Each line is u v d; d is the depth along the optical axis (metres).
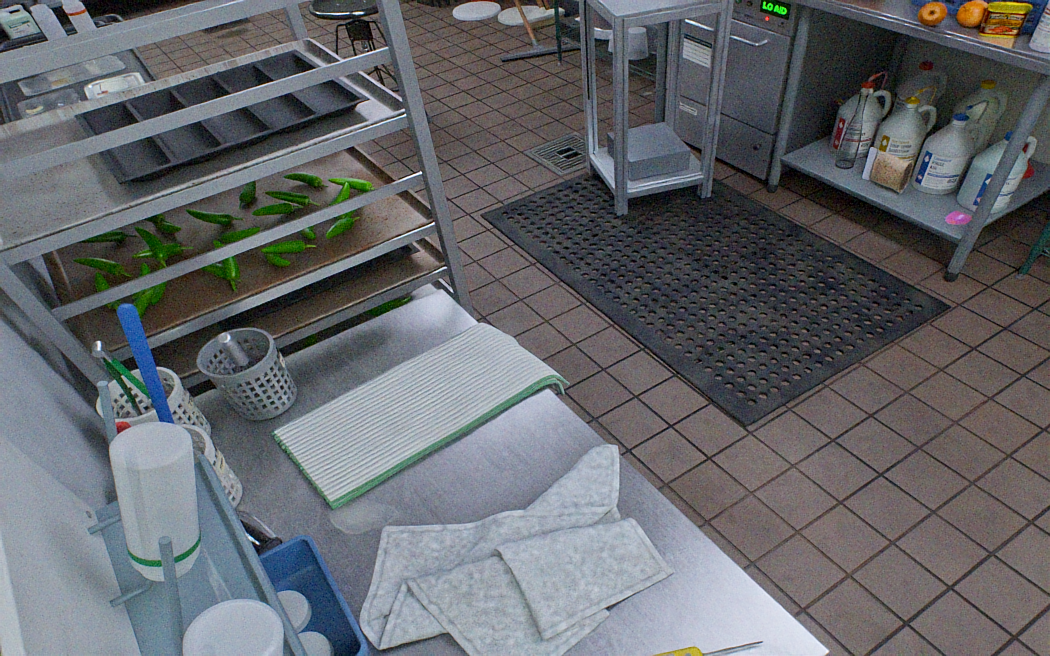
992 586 1.736
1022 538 1.818
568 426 1.115
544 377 1.177
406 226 1.416
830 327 2.398
